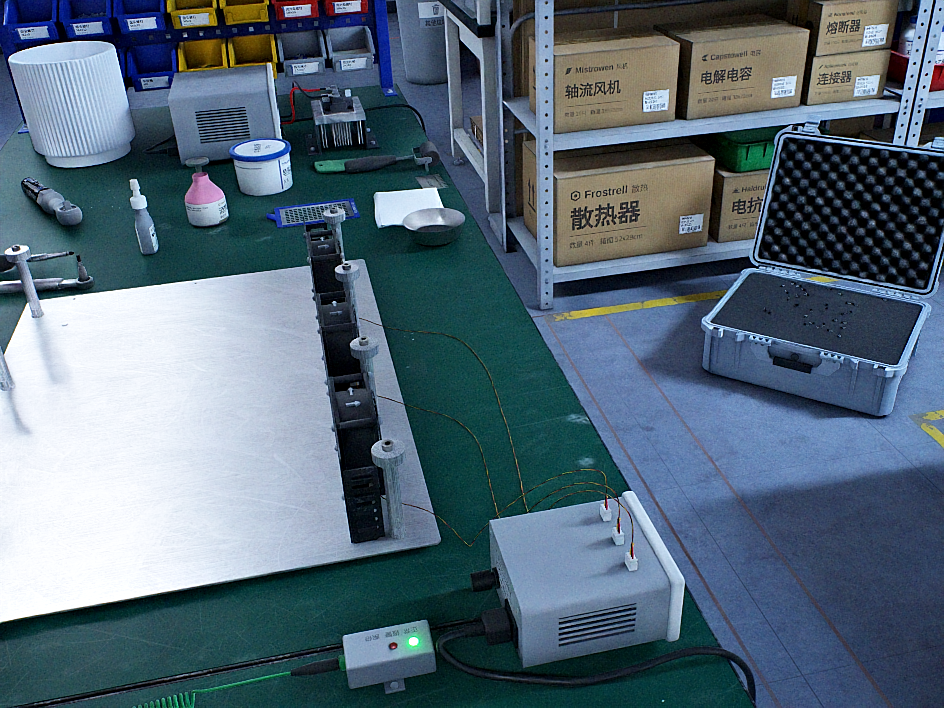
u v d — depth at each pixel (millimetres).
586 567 721
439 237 1419
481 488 927
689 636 753
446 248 1437
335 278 1193
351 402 881
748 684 747
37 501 924
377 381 1091
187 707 702
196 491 927
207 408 1057
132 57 2067
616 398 2487
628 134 2704
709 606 1835
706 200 2929
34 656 764
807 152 2668
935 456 2214
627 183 2834
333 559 834
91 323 1250
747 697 699
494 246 3380
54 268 1435
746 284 2698
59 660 759
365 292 1295
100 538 872
